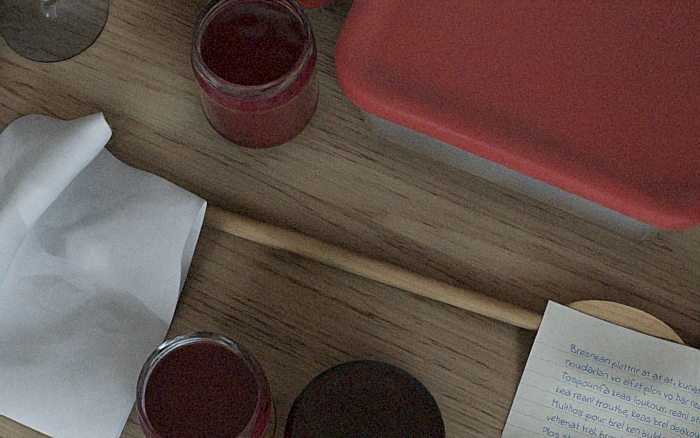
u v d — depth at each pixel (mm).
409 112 748
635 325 791
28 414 777
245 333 800
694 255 813
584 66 760
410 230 818
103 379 781
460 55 762
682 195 737
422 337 799
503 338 799
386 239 816
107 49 851
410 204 822
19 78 846
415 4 771
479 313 796
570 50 763
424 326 801
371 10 765
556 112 752
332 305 805
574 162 740
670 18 769
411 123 755
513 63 760
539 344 788
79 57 850
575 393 783
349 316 803
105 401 776
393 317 802
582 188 740
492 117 751
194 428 711
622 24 768
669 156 745
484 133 744
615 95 755
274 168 829
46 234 814
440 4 771
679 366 782
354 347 797
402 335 799
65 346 788
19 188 763
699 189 736
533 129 749
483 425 784
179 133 835
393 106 749
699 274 810
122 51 851
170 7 859
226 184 826
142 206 784
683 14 770
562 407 784
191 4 860
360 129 836
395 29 766
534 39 765
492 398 789
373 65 760
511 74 759
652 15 769
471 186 825
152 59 849
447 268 811
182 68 847
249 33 774
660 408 779
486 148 744
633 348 788
